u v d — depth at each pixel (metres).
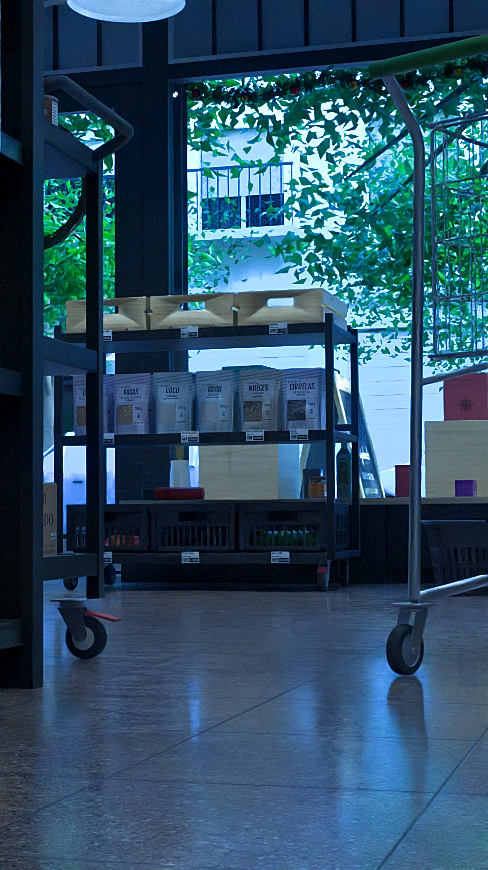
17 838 1.119
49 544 2.529
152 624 3.401
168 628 3.272
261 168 9.039
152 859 1.046
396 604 2.275
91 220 2.622
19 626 2.110
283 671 2.331
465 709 1.853
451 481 5.656
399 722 1.739
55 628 3.296
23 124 2.158
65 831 1.143
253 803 1.250
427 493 5.673
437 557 4.565
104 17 5.107
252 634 3.084
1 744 1.590
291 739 1.611
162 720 1.771
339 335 5.064
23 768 1.435
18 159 2.142
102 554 2.601
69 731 1.685
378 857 1.048
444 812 1.206
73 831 1.143
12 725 1.737
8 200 2.170
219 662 2.485
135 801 1.263
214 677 2.250
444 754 1.502
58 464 5.107
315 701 1.945
